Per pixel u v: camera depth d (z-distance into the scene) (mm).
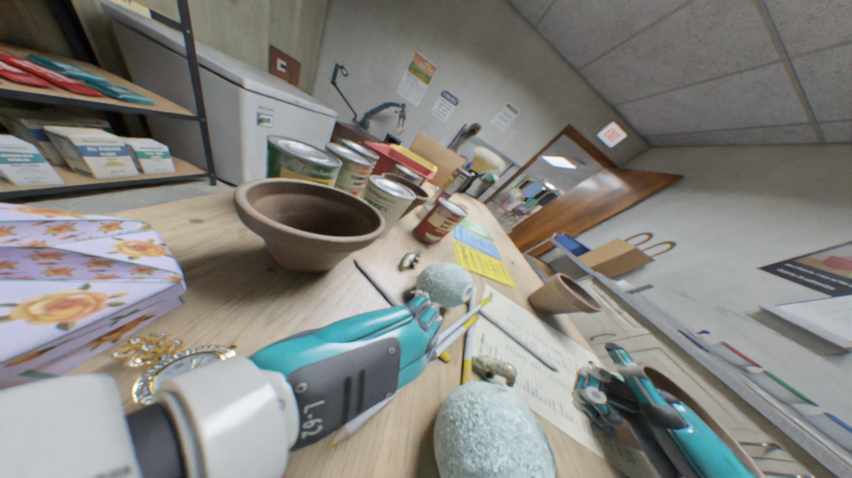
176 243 159
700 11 944
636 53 1299
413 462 124
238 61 1153
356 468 110
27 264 80
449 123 2104
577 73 1750
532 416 123
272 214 167
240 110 959
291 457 102
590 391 110
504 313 326
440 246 419
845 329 785
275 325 147
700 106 1385
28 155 619
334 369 58
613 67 1494
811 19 785
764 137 1331
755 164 1353
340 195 201
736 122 1344
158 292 97
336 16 1600
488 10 1524
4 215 82
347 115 2114
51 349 74
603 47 1391
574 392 119
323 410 54
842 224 960
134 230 111
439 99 1954
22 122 641
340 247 143
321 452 108
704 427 90
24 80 555
